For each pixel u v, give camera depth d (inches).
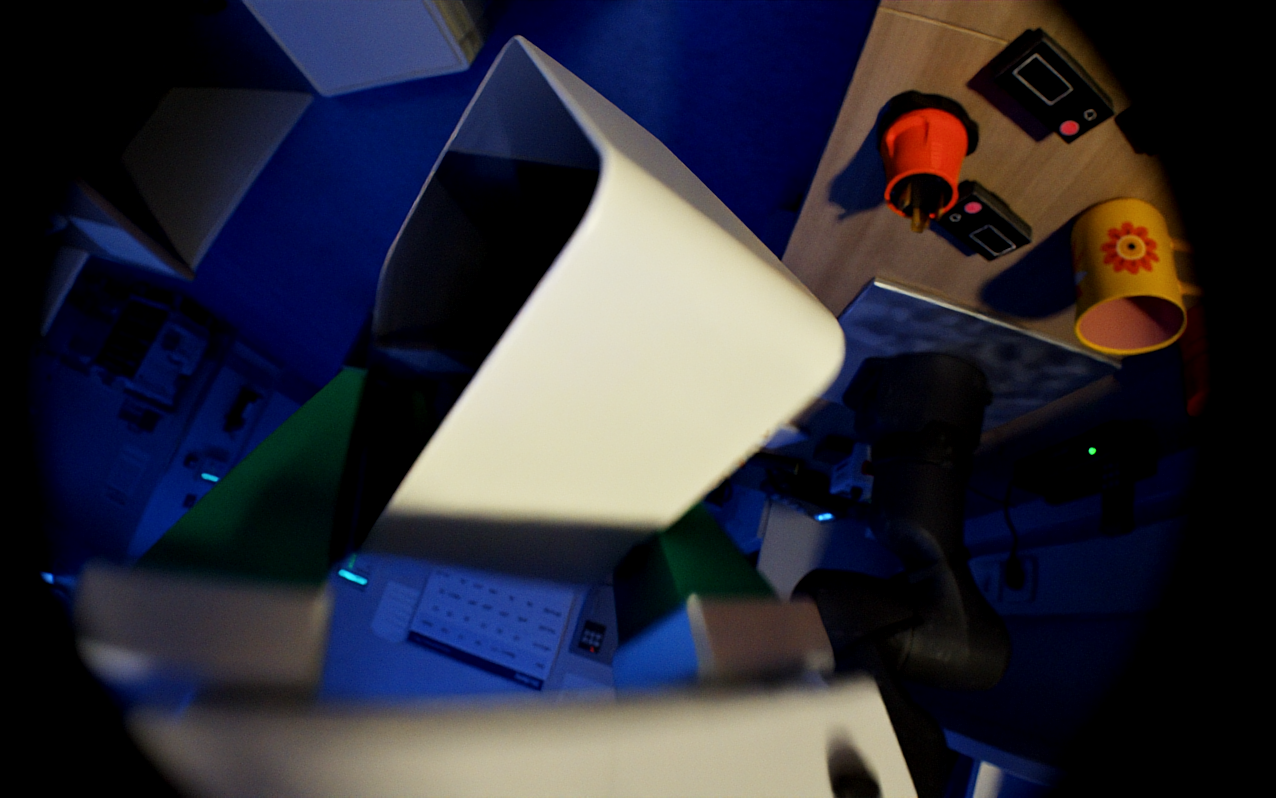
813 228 20.45
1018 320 21.13
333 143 71.66
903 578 22.92
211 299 170.74
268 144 59.80
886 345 25.58
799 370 2.71
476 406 2.31
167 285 172.38
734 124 50.62
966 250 18.72
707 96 48.56
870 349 26.37
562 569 3.49
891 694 18.98
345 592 112.11
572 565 3.49
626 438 2.73
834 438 39.22
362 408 3.28
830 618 21.78
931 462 23.33
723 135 52.29
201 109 63.93
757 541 64.92
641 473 2.97
